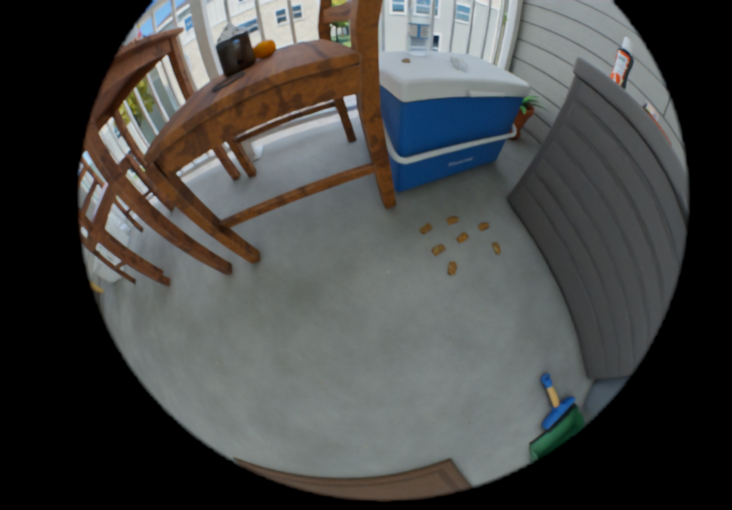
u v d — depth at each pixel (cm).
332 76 22.6
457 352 33.9
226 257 47.5
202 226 28.4
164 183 17.3
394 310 41.5
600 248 24.1
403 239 52.7
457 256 49.2
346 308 41.7
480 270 46.3
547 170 38.8
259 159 74.1
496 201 59.5
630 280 12.7
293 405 23.5
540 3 31.4
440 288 44.3
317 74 21.4
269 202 36.4
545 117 72.0
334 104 62.4
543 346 29.5
